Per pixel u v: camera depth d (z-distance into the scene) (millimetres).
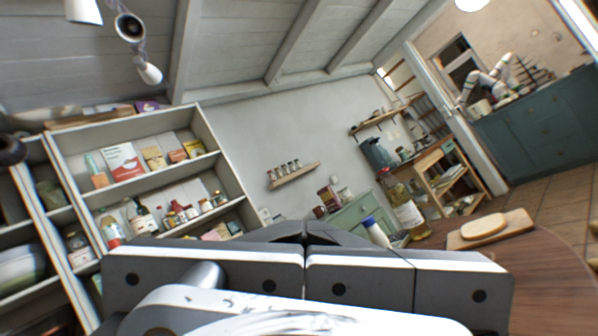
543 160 2722
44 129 1371
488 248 624
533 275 465
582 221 1773
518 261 522
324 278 54
